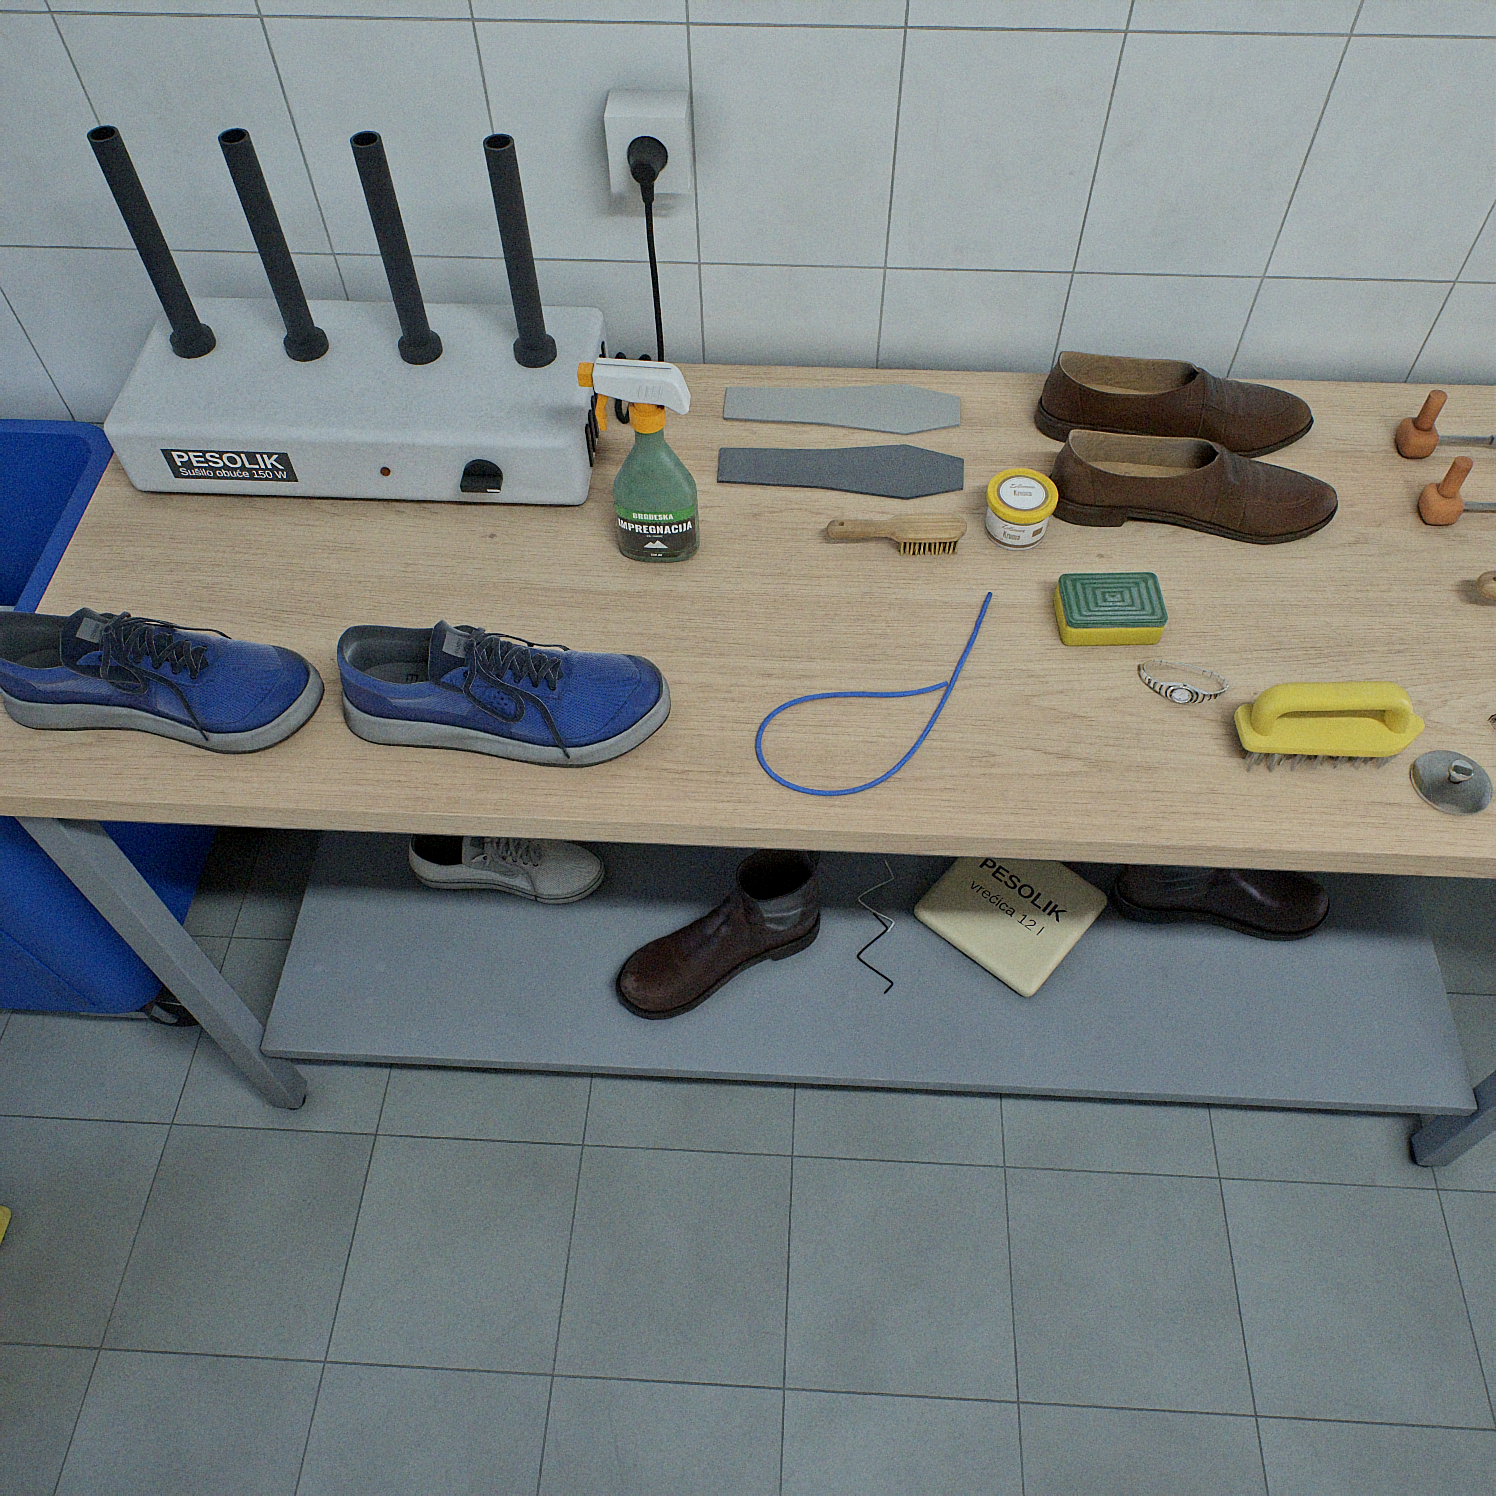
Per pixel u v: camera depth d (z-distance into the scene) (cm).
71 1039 194.6
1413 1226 177.1
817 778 114.9
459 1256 176.0
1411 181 127.3
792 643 123.9
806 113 125.0
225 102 127.3
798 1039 170.4
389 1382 167.0
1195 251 134.8
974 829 111.7
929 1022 171.6
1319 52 117.8
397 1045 170.4
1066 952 175.1
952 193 131.0
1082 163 127.7
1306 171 127.1
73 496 150.7
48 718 117.1
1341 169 126.7
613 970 176.3
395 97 126.0
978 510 134.0
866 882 183.9
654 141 122.7
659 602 127.1
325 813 114.2
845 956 177.2
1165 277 137.5
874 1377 166.9
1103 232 133.6
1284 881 177.0
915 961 176.7
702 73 122.4
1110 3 115.3
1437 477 136.2
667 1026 171.6
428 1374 167.6
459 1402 165.6
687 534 127.0
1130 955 176.9
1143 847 111.4
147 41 122.8
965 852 113.7
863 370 147.1
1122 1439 162.5
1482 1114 163.5
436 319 137.2
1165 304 140.2
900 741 117.2
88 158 133.0
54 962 165.1
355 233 138.5
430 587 128.5
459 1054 169.6
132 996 178.0
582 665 115.3
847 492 135.7
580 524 133.4
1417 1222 177.4
